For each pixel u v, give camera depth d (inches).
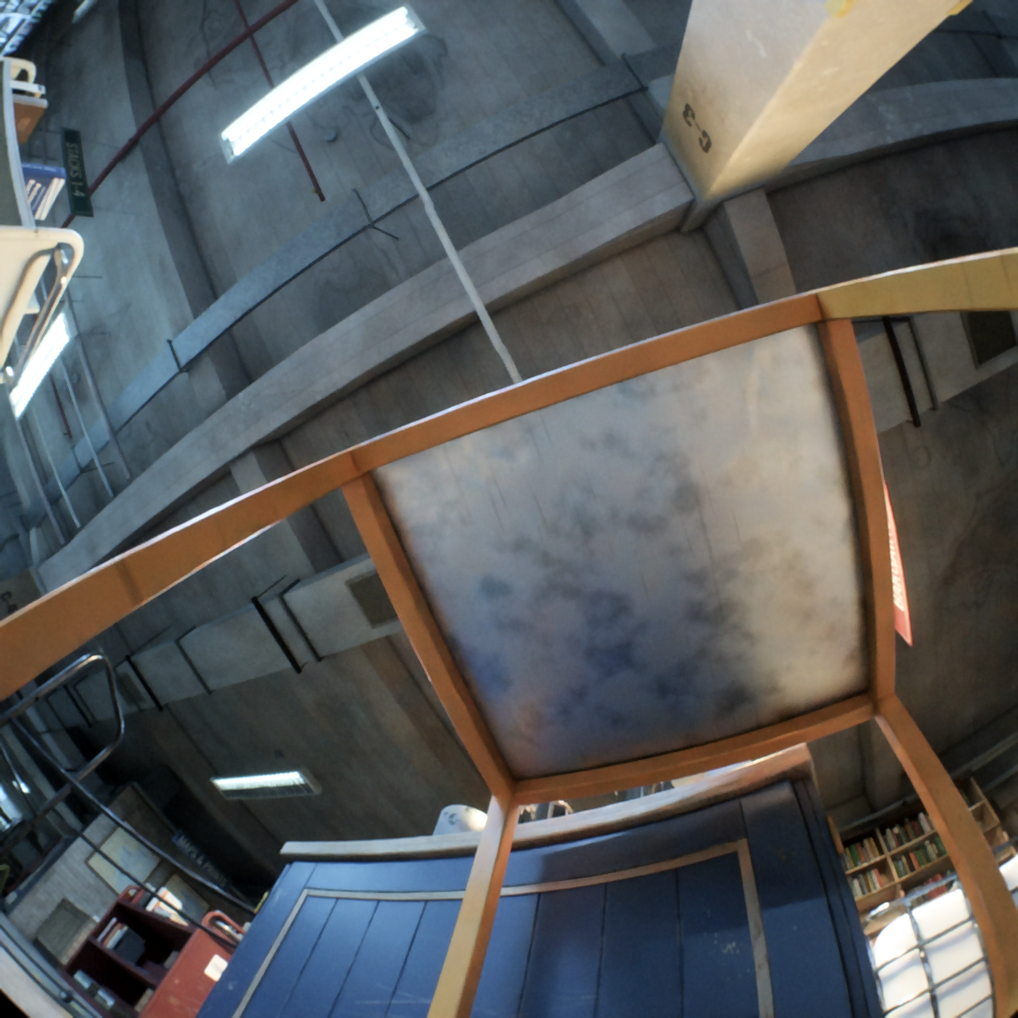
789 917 11.53
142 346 127.46
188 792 188.47
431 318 98.49
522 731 19.92
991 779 97.78
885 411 80.67
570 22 88.00
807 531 15.97
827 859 13.12
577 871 18.13
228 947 49.88
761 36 30.19
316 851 24.49
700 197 74.68
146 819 152.10
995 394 93.65
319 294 115.47
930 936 31.16
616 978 12.29
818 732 16.93
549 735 19.78
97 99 105.86
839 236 93.02
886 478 105.44
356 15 92.69
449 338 113.86
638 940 13.64
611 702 18.89
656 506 16.60
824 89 34.94
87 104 106.68
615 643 18.16
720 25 34.55
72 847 110.82
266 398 108.69
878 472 14.13
